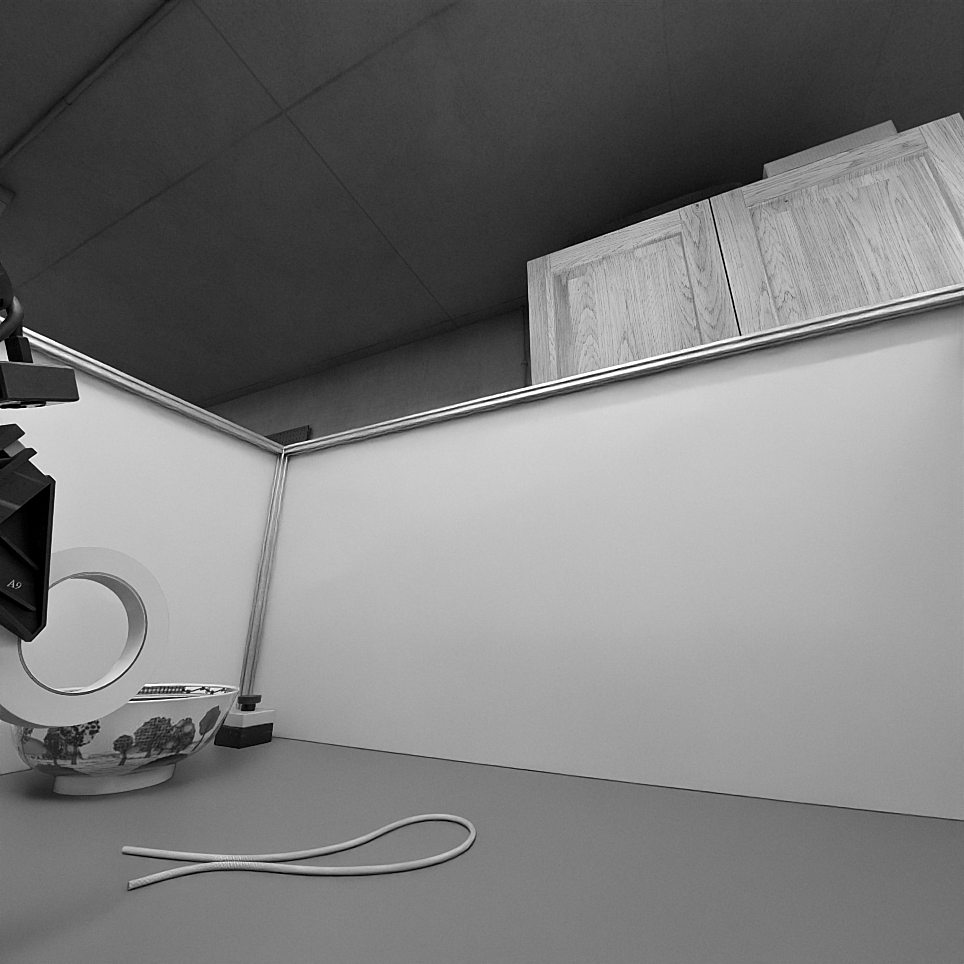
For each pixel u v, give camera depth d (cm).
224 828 44.3
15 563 26.6
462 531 82.7
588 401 79.5
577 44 112.9
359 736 79.2
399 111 127.7
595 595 69.0
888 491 57.0
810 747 52.9
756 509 62.9
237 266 181.4
